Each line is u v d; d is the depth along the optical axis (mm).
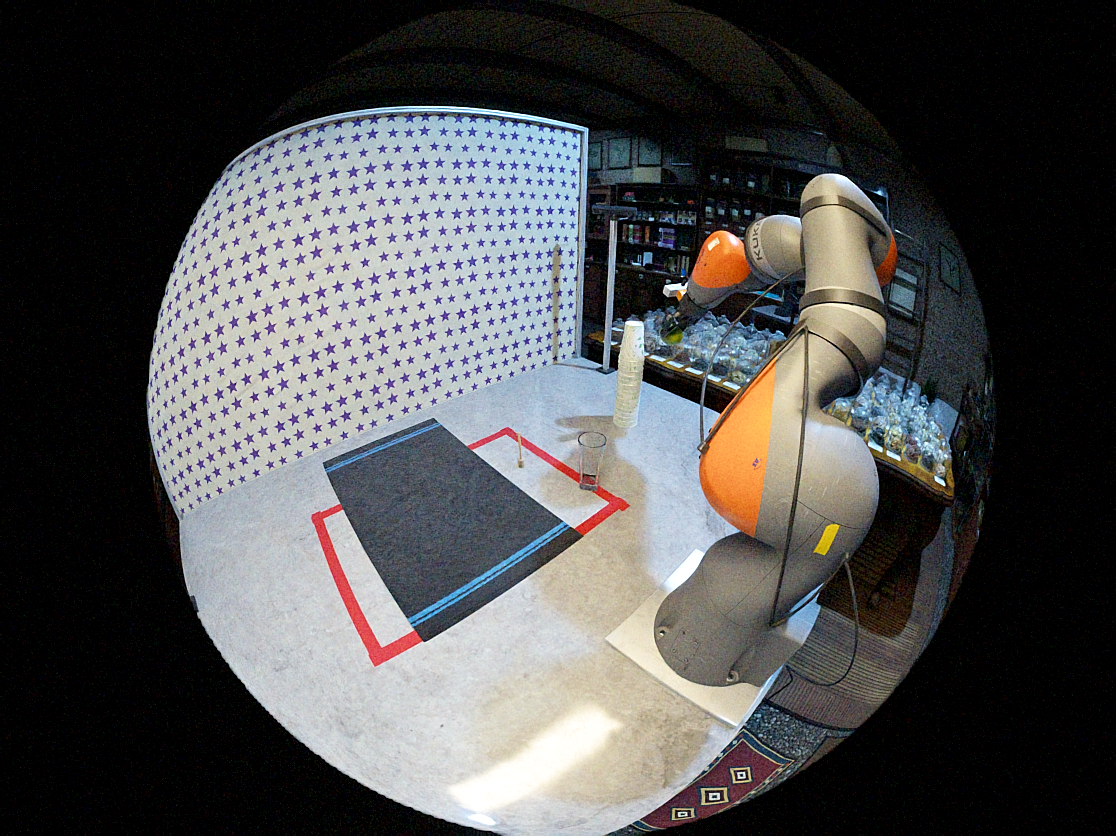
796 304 1584
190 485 643
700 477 427
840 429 329
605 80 2421
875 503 299
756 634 421
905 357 2549
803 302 410
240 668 305
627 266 4381
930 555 1351
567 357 1707
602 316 4908
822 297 372
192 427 632
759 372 391
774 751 718
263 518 731
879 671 841
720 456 391
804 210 404
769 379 386
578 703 467
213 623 362
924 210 1642
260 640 424
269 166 539
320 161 666
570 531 808
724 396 1535
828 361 351
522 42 1553
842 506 296
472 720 424
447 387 1315
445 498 882
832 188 352
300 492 846
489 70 2083
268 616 489
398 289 1039
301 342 870
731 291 795
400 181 881
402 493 885
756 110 2438
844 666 980
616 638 565
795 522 322
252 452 837
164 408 503
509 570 706
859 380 367
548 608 636
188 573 430
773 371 389
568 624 606
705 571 482
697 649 470
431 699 446
